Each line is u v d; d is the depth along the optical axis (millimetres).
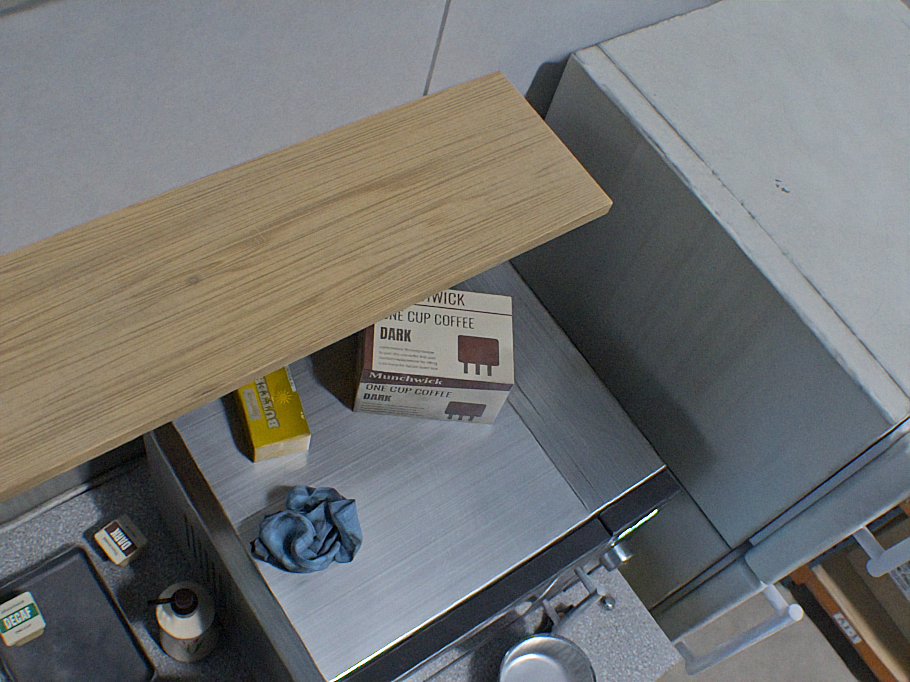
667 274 1107
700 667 1476
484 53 1042
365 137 991
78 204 845
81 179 822
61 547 1210
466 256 942
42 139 757
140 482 1277
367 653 946
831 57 1189
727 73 1125
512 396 1131
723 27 1169
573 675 1263
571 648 1238
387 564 997
